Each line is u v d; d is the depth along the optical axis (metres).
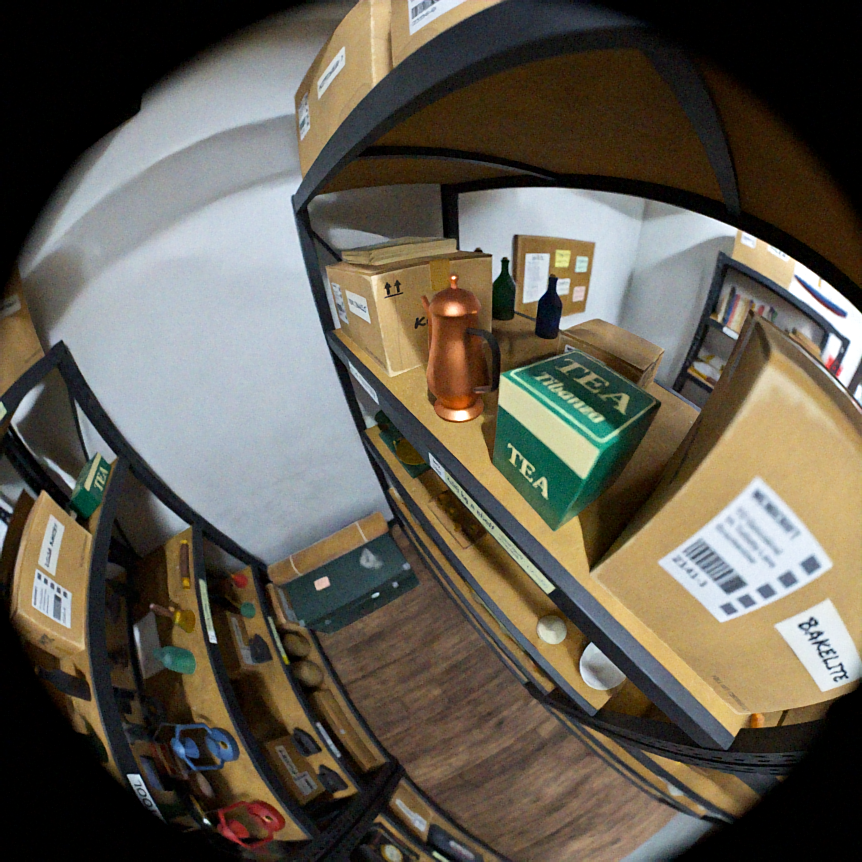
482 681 1.247
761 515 0.087
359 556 1.470
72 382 0.239
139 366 0.492
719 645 0.124
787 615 0.060
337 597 1.290
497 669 1.296
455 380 0.401
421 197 0.757
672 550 0.162
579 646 0.567
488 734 0.982
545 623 0.592
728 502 0.109
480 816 0.499
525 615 0.654
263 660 0.828
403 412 0.497
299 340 0.884
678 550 0.156
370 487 1.639
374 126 0.125
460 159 0.322
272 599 1.304
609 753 0.491
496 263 1.156
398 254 0.488
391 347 0.541
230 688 0.452
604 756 0.672
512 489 0.372
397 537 1.991
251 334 0.749
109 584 0.515
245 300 0.663
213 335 0.653
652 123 0.073
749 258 0.687
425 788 0.692
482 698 1.165
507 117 0.154
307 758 0.520
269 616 1.050
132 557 0.712
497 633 1.007
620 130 0.117
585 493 0.271
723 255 0.834
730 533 0.111
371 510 1.783
